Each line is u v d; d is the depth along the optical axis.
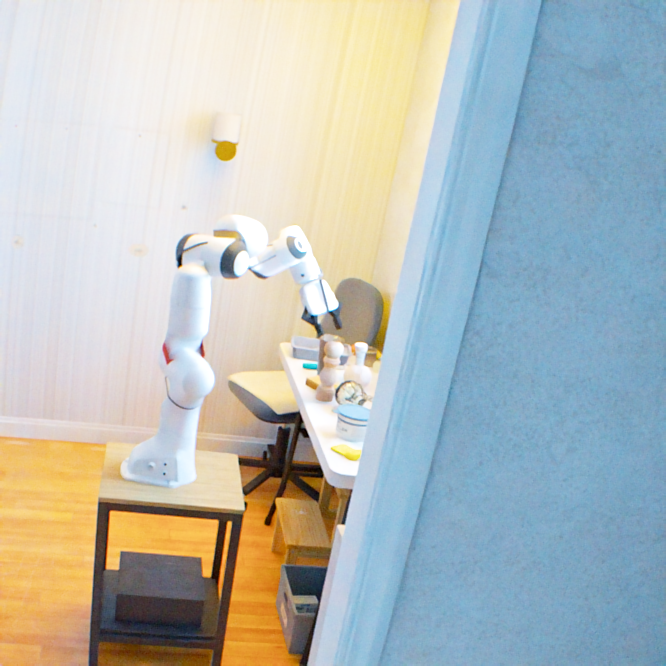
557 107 1.122
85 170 3.599
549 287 1.256
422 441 1.326
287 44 3.478
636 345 1.328
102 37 3.315
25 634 2.897
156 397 4.191
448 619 1.525
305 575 3.294
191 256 2.439
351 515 1.478
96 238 3.761
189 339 2.490
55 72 3.351
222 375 4.198
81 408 4.146
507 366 1.309
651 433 1.413
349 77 3.598
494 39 1.051
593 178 1.182
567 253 1.234
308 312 2.916
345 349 3.496
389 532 1.401
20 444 4.080
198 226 3.822
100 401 4.147
